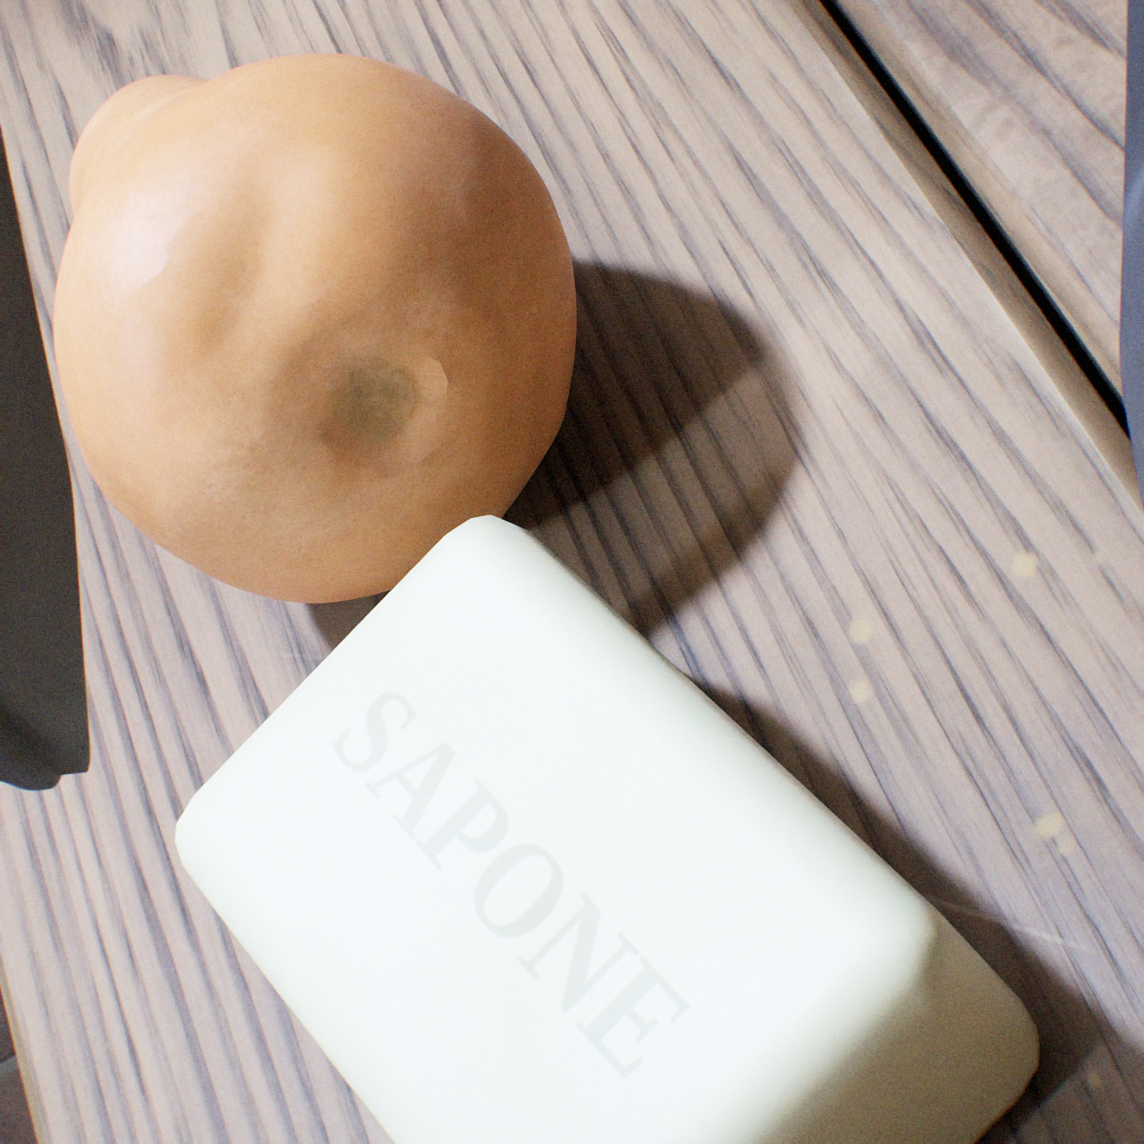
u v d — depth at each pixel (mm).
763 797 237
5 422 80
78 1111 309
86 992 318
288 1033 300
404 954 247
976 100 324
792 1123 222
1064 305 304
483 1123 232
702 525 309
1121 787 264
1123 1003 251
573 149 355
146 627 347
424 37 384
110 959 319
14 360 82
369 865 255
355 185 282
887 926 224
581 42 366
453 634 265
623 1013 231
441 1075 237
